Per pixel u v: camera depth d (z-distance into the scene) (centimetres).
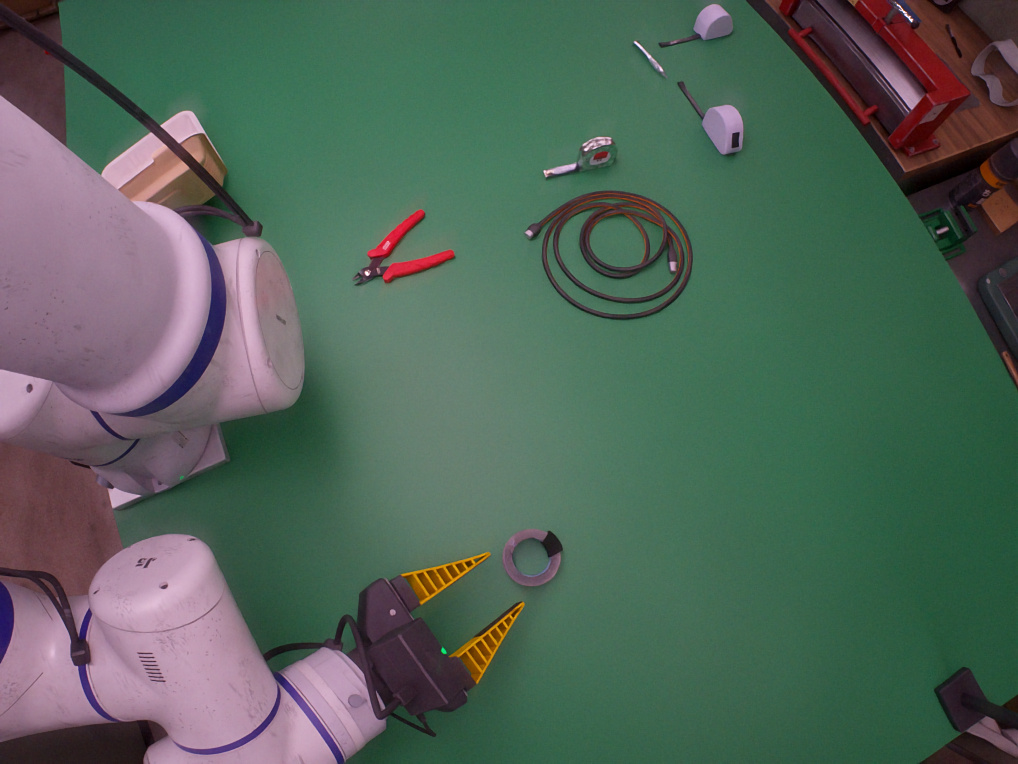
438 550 64.8
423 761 57.3
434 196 78.1
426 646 40.7
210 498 65.7
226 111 83.2
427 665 39.6
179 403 39.3
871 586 63.3
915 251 78.0
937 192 100.8
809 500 66.7
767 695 59.5
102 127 83.1
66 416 42.1
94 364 29.1
